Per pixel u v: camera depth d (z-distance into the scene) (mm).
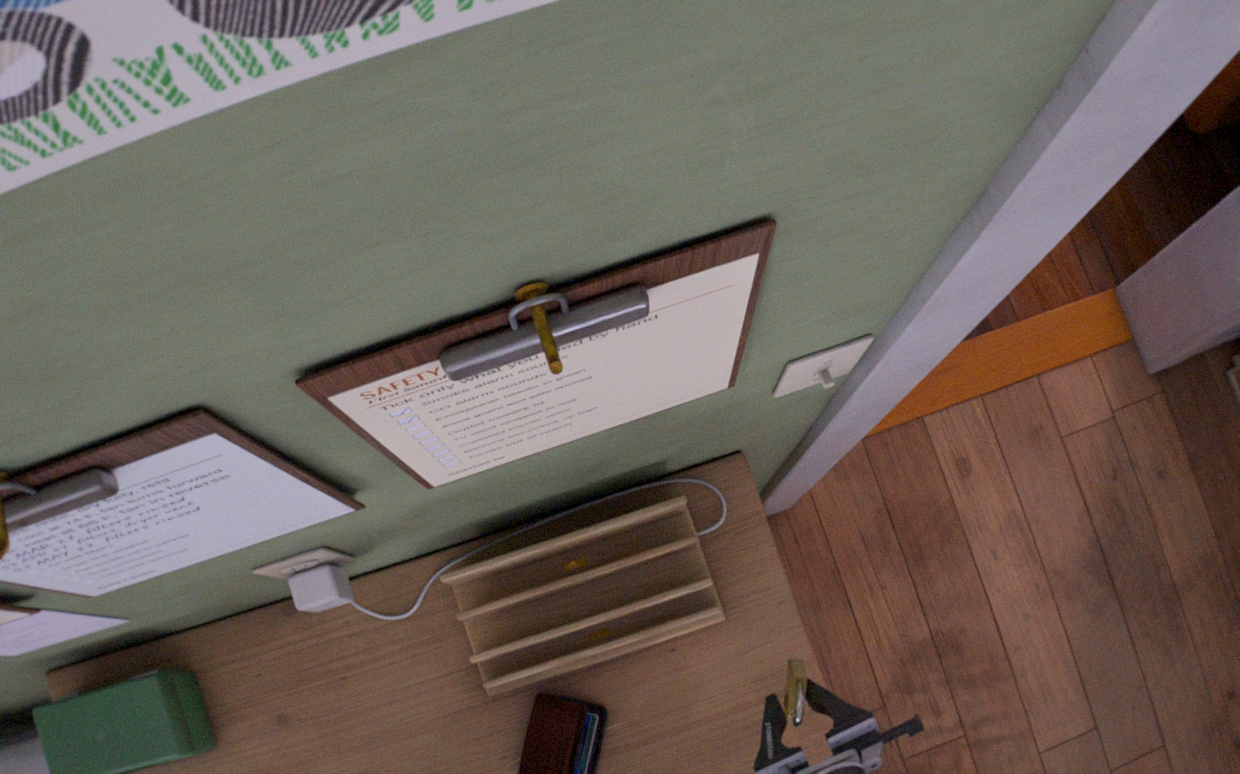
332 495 755
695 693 1218
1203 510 2146
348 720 1213
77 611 928
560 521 1259
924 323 826
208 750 1176
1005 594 2118
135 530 667
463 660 1227
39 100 254
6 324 365
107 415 490
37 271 339
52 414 463
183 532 712
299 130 322
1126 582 2118
